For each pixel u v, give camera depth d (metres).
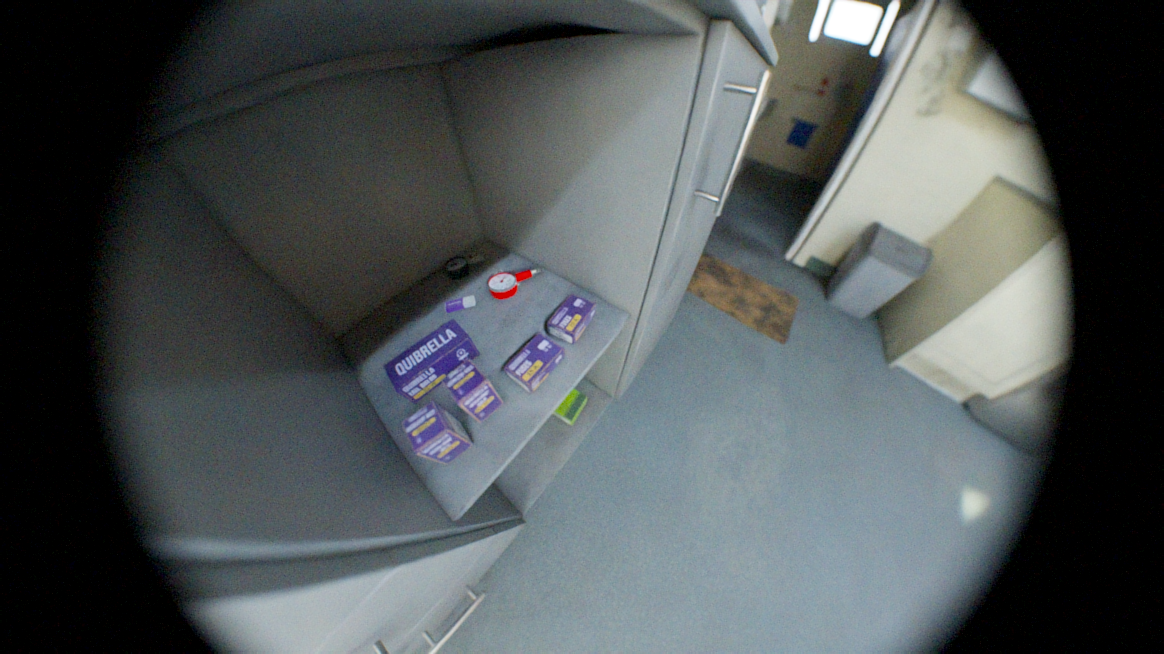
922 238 0.874
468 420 0.342
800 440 0.749
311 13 0.054
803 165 2.451
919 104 0.611
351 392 0.312
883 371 0.905
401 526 0.171
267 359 0.172
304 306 0.362
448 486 0.283
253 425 0.111
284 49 0.113
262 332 0.191
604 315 0.474
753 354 0.995
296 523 0.091
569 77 0.255
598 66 0.229
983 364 0.593
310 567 0.085
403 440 0.318
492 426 0.338
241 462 0.086
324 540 0.098
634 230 0.350
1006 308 0.469
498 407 0.353
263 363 0.163
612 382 0.723
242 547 0.058
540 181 0.399
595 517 0.640
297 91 0.222
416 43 0.237
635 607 0.490
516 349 0.424
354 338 0.434
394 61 0.256
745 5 0.130
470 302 0.481
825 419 0.789
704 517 0.626
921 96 0.589
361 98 0.290
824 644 0.364
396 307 0.489
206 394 0.089
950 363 0.696
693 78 0.190
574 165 0.339
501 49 0.272
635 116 0.246
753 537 0.576
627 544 0.592
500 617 0.471
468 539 0.267
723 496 0.660
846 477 0.647
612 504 0.663
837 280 1.152
